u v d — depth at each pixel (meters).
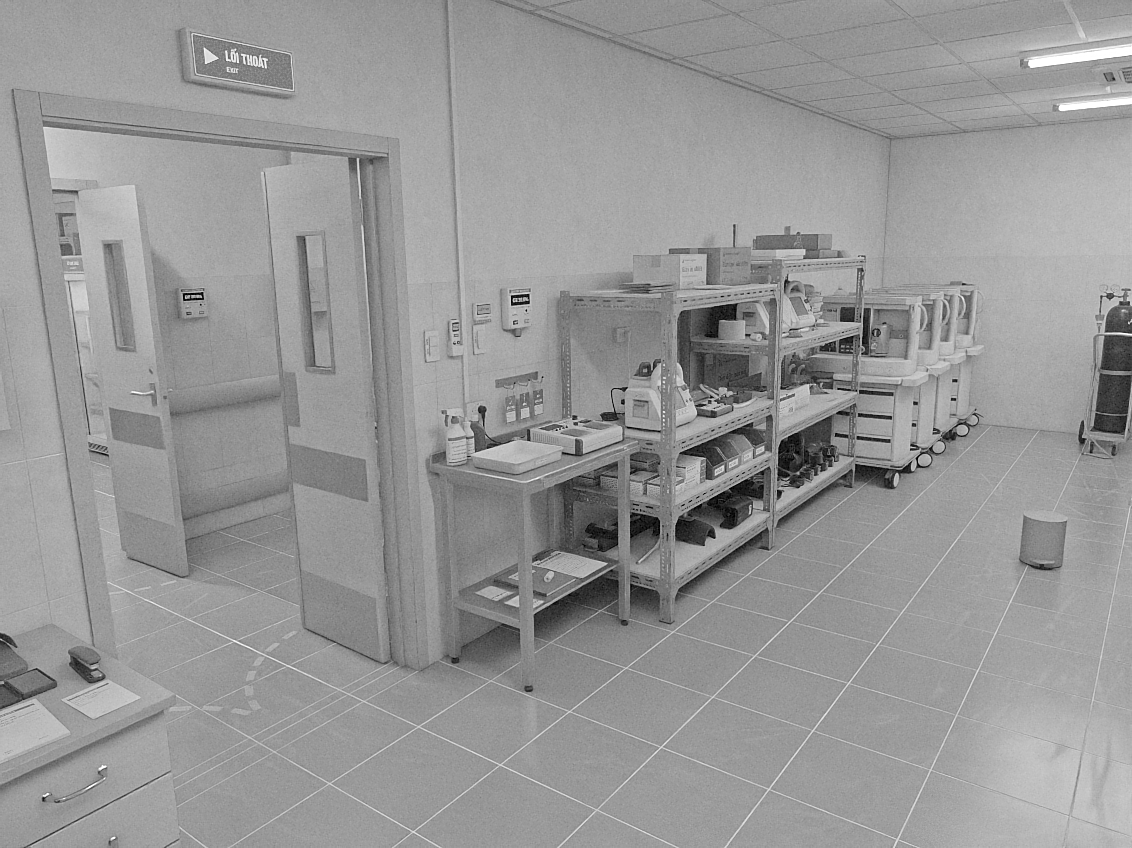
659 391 3.813
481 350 3.515
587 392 4.215
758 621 3.819
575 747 2.874
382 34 2.932
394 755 2.846
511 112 3.526
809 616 3.861
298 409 3.543
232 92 2.501
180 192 4.810
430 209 3.207
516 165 3.588
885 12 3.637
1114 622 3.746
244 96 2.534
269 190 3.404
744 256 4.379
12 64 2.032
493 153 3.462
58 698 1.849
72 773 1.722
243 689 3.298
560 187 3.856
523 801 2.596
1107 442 7.109
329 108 2.786
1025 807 2.528
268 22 2.572
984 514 5.273
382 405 3.242
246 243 5.184
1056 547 4.356
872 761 2.767
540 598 3.394
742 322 4.760
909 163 7.896
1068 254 7.256
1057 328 7.403
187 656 3.579
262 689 3.295
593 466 3.293
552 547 3.974
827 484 5.447
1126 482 5.919
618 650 3.565
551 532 3.961
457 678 3.354
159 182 4.706
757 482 4.973
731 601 4.040
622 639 3.665
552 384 3.966
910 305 5.794
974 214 7.641
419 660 3.408
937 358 6.499
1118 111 6.495
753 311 4.883
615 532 4.164
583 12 3.556
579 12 3.555
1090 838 2.392
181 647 3.663
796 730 2.952
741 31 3.913
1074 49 4.286
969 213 7.664
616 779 2.696
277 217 3.401
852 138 7.070
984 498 5.605
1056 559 4.372
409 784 2.689
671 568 3.753
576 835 2.441
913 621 3.791
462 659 3.510
